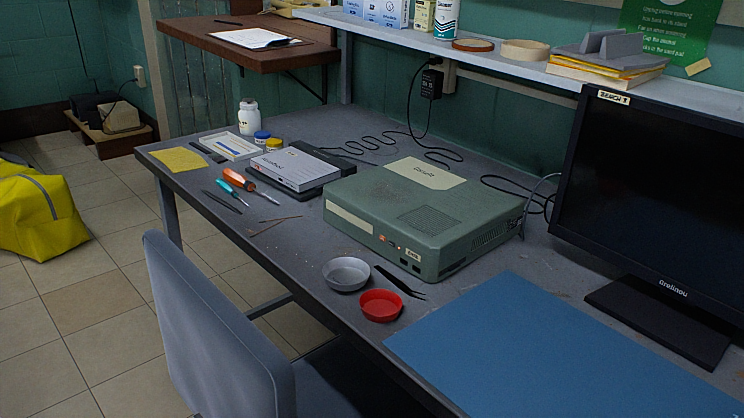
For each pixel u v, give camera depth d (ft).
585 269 3.128
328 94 6.004
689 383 2.365
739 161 2.288
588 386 2.326
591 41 3.088
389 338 2.540
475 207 3.217
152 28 9.782
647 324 2.655
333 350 4.128
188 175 4.009
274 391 1.969
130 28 10.090
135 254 7.628
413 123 5.115
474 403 2.219
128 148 10.585
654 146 2.548
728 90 3.013
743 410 2.244
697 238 2.517
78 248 7.703
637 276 2.796
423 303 2.792
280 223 3.447
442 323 2.649
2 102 10.647
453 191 3.396
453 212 3.151
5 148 10.677
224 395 2.344
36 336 6.117
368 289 2.877
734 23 2.962
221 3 8.902
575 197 2.964
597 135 2.757
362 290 2.867
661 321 2.680
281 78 6.638
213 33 5.938
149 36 9.802
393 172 3.617
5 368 5.682
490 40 3.998
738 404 2.271
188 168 4.103
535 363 2.434
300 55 5.266
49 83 11.066
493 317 2.705
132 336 6.179
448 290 2.898
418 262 2.921
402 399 3.743
